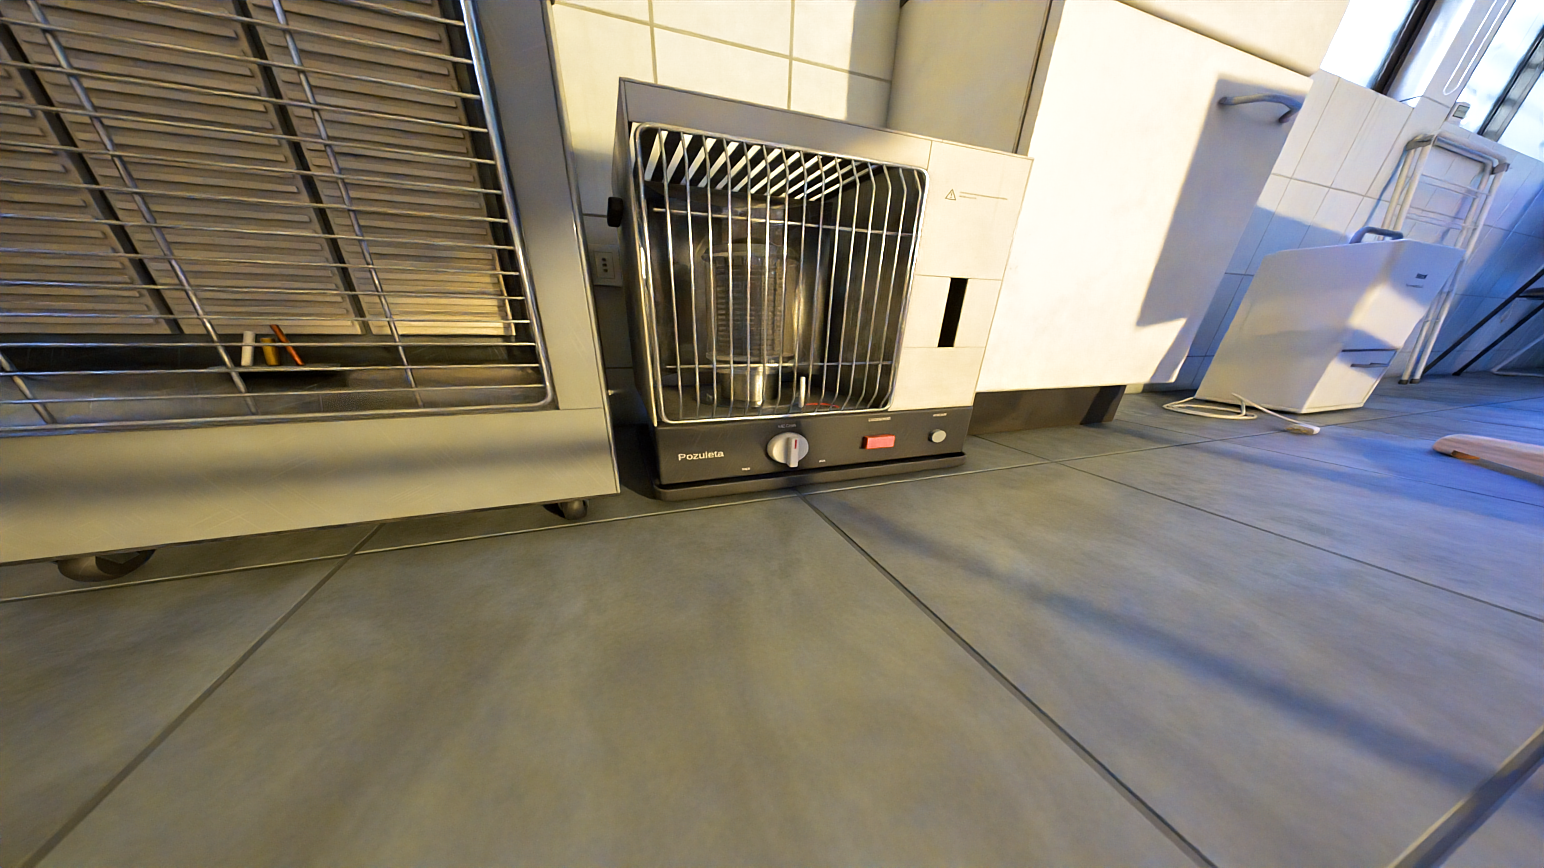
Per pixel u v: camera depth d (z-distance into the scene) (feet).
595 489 1.212
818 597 1.047
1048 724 0.732
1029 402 2.618
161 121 0.679
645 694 0.770
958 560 1.221
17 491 0.815
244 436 0.896
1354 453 2.344
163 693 0.755
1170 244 2.145
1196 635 0.944
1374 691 0.807
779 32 2.070
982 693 0.786
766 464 1.624
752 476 1.760
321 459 0.959
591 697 0.762
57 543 0.868
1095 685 0.808
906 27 2.168
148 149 0.802
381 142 0.895
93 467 0.837
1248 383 3.522
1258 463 2.140
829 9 2.098
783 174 1.675
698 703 0.754
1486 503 1.700
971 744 0.691
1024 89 1.649
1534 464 1.948
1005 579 1.135
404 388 0.946
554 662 0.837
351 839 0.551
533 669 0.819
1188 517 1.523
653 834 0.563
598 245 2.100
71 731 0.684
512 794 0.606
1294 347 3.260
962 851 0.551
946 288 1.576
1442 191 4.579
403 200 0.943
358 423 0.954
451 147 0.933
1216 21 1.707
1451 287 4.914
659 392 1.348
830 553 1.244
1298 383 3.266
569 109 1.932
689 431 1.458
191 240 0.863
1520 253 5.862
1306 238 4.134
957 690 0.791
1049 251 1.911
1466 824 0.596
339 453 0.966
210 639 0.879
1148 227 2.048
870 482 1.790
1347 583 1.148
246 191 0.865
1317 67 1.980
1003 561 1.220
